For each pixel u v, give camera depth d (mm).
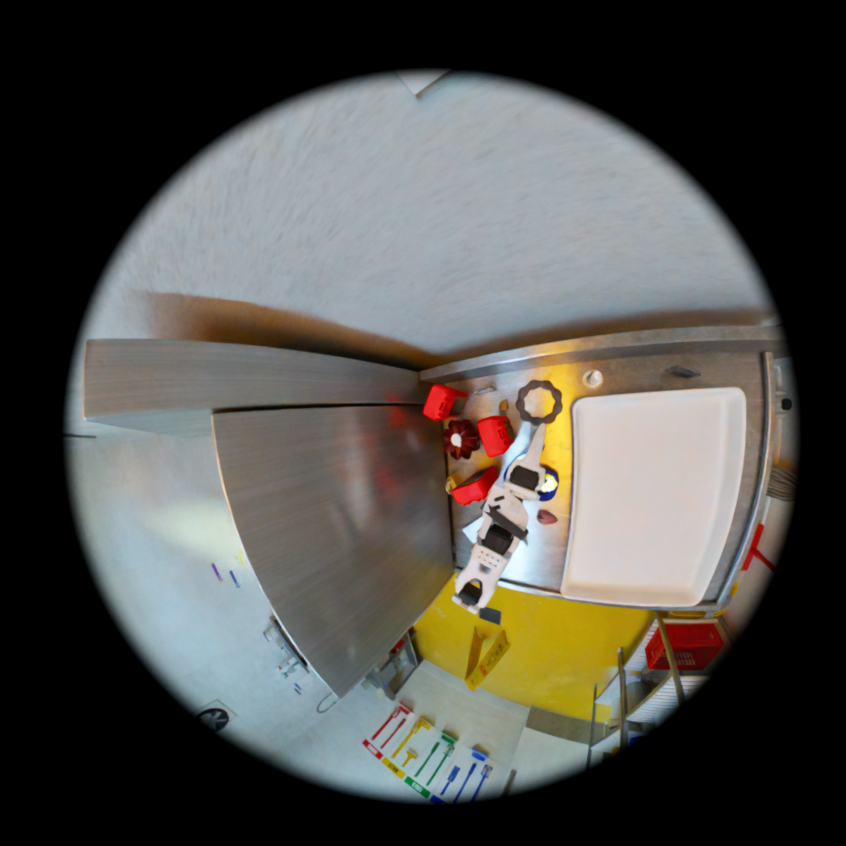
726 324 160
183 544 860
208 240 69
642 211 66
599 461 341
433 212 106
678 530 240
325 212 90
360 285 189
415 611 416
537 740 819
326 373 267
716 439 190
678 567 231
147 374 88
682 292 140
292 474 226
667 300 170
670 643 424
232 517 159
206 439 1121
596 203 77
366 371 331
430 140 50
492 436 344
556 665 1148
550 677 1177
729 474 166
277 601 180
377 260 155
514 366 374
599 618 963
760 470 124
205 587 912
